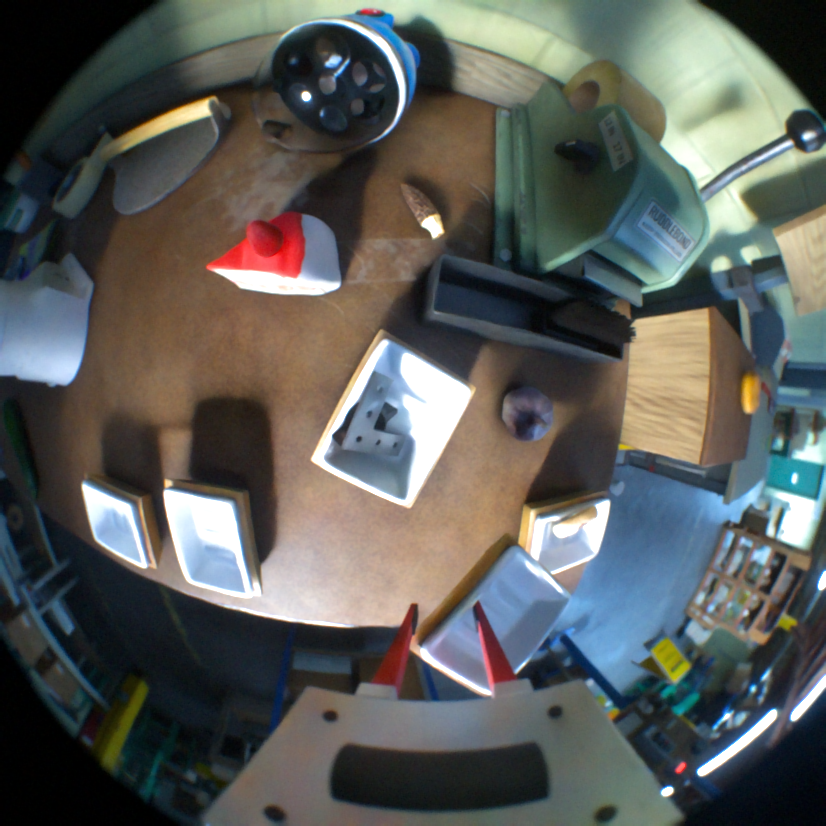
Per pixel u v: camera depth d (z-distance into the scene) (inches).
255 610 9.41
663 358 15.00
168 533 8.19
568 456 12.22
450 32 5.05
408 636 5.42
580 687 2.37
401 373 9.14
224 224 7.83
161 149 5.40
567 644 57.30
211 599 8.82
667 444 14.23
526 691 2.84
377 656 38.47
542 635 6.38
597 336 9.29
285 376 9.19
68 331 4.78
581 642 65.45
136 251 6.60
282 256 6.46
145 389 7.63
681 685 91.16
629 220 5.39
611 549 60.74
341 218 9.02
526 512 11.08
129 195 5.42
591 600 62.10
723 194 8.54
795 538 76.23
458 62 6.83
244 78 5.64
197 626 37.00
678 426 13.47
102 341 6.56
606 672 79.57
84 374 6.27
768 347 15.03
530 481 11.82
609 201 5.35
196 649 36.62
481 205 10.21
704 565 93.73
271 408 9.16
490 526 11.58
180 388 8.13
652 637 88.32
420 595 11.17
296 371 9.27
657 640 93.42
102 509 6.13
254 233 5.19
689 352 12.73
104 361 6.72
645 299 21.86
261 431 9.13
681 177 4.37
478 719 2.19
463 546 11.38
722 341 10.90
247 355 8.77
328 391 9.60
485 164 10.05
